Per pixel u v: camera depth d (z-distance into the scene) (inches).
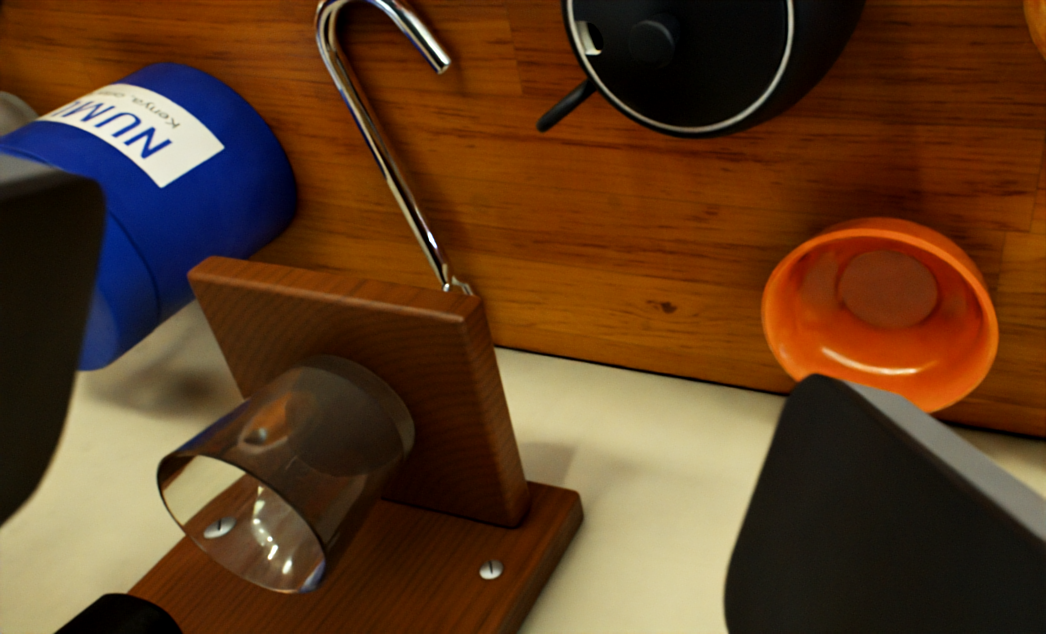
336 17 16.96
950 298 15.53
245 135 18.93
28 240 2.13
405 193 18.48
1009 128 14.04
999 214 14.85
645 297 18.41
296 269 14.53
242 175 18.77
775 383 18.47
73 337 2.58
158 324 18.26
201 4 18.27
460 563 15.18
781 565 2.80
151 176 17.30
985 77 13.75
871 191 15.39
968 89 13.93
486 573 14.89
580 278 18.75
